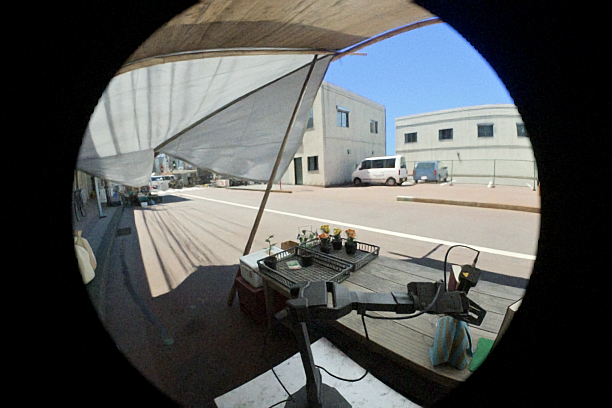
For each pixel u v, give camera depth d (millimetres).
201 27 949
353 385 614
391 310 411
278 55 1895
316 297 416
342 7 1146
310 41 1783
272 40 1544
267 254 1693
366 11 1266
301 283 473
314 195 9683
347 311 403
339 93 13506
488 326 679
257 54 1648
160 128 1938
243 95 2420
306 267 1329
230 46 1451
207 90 1796
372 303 410
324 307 387
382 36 1888
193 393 931
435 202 6074
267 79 2232
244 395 588
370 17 1378
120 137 1590
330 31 1587
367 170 13211
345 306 395
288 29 1370
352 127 14980
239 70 1771
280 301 1632
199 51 1343
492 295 865
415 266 1256
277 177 2534
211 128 2454
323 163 13196
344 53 2241
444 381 557
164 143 2482
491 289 914
